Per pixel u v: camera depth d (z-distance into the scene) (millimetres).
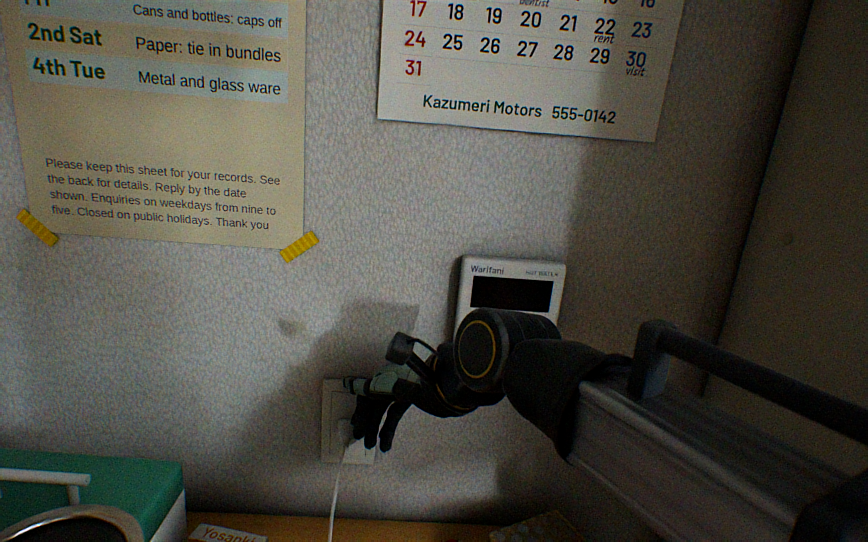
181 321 603
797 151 512
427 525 679
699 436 274
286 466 668
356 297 600
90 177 549
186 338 610
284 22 508
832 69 476
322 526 662
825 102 481
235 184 555
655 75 530
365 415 583
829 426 229
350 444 610
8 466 553
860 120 443
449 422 655
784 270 518
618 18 513
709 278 605
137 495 529
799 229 502
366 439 573
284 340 614
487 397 455
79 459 572
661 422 287
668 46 522
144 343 610
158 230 568
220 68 520
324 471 672
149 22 505
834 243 461
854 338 434
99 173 548
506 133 548
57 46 509
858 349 430
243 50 515
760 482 242
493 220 577
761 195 559
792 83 525
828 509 210
